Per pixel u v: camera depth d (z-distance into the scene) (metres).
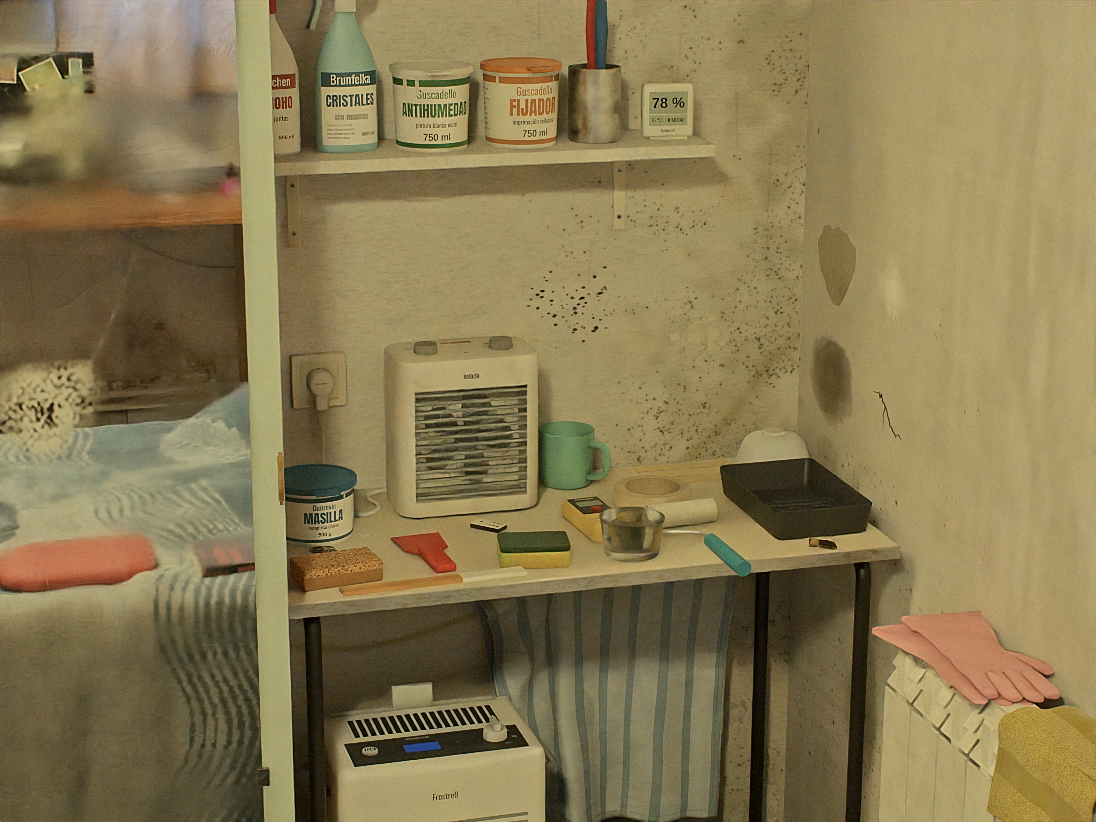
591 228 3.299
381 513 3.182
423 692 3.249
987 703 2.723
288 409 3.241
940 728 2.810
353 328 3.236
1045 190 2.659
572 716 3.399
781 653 3.584
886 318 3.127
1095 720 2.570
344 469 3.103
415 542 3.042
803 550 3.035
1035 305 2.704
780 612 3.564
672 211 3.328
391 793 3.052
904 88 3.015
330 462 3.281
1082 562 2.639
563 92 3.231
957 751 2.727
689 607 3.436
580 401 3.368
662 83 3.164
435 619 3.396
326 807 3.141
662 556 3.009
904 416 3.093
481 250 3.260
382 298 3.237
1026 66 2.682
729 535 3.094
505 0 3.171
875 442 3.195
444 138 3.056
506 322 3.301
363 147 3.058
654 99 3.162
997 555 2.851
